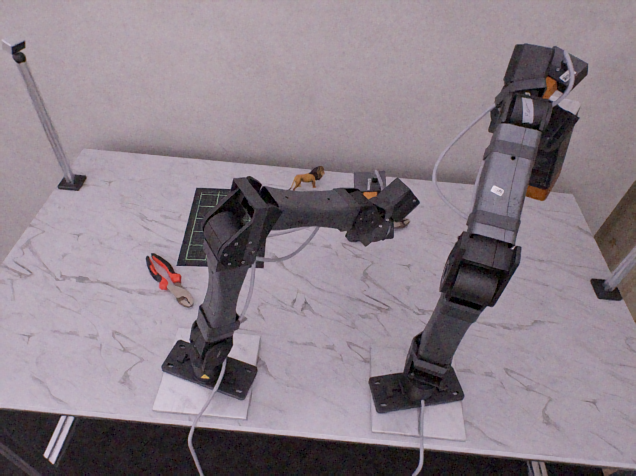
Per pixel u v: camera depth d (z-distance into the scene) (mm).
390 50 1230
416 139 1429
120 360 971
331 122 1404
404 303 1118
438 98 1323
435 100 1328
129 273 1130
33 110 1442
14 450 1164
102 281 1109
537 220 1354
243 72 1303
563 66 719
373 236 891
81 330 1014
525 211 1379
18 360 957
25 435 1630
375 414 913
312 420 909
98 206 1284
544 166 932
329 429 898
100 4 1191
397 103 1343
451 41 1202
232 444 1652
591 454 896
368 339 1043
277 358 996
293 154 1501
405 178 1544
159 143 1504
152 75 1328
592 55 1205
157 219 1263
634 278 1705
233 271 725
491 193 627
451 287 677
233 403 911
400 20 1172
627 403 974
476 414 937
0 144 1549
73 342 993
